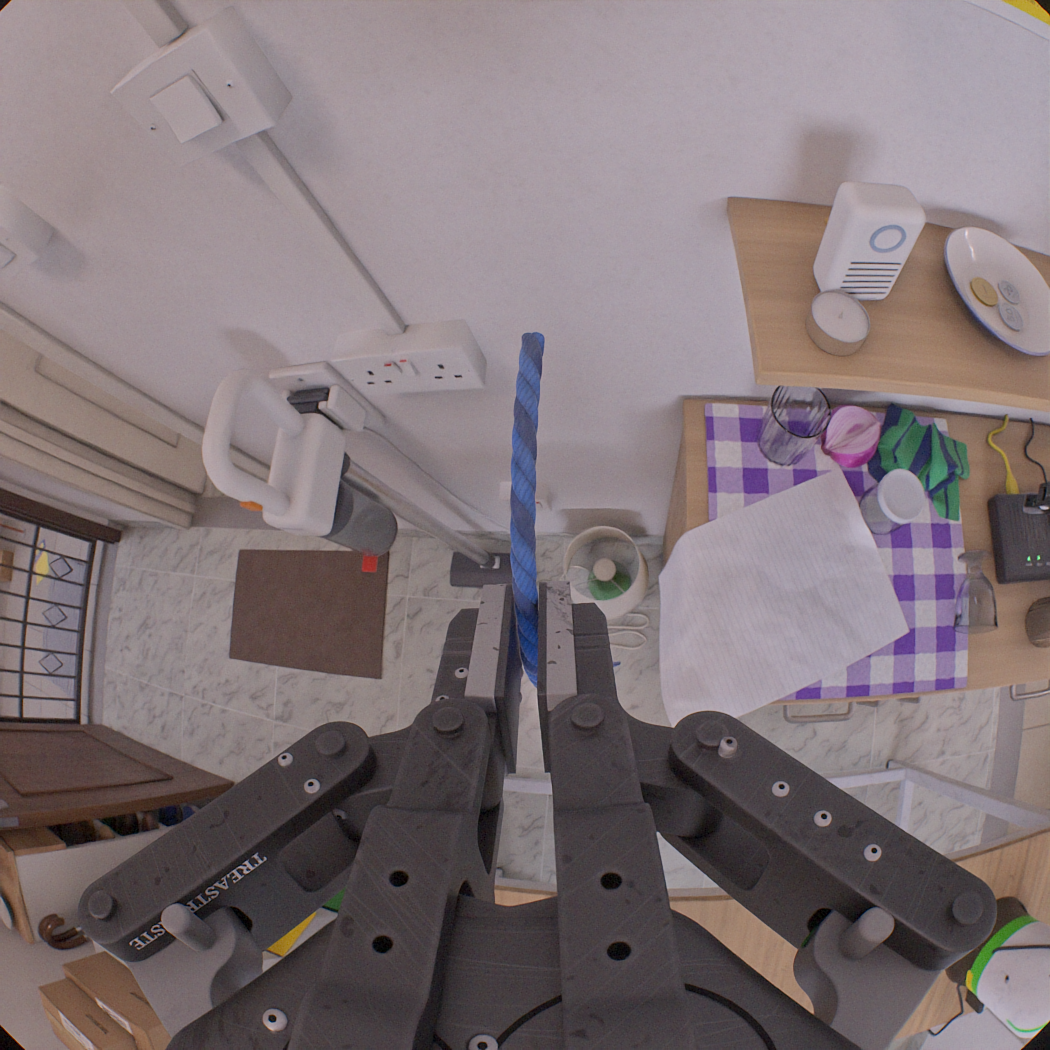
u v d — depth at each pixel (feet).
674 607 1.910
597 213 1.166
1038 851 1.307
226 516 5.772
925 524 1.699
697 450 1.980
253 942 0.181
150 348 1.798
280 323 1.690
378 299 1.510
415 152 0.994
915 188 0.840
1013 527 1.510
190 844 0.188
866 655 1.644
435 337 1.672
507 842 4.275
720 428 1.971
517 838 4.268
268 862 0.201
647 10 0.608
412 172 1.055
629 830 0.183
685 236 1.204
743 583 1.812
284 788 0.225
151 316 1.575
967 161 0.696
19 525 7.072
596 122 0.891
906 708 3.801
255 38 0.634
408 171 1.052
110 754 4.447
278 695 5.077
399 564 5.146
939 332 0.858
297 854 0.250
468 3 0.620
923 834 3.410
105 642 5.822
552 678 0.294
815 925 0.176
